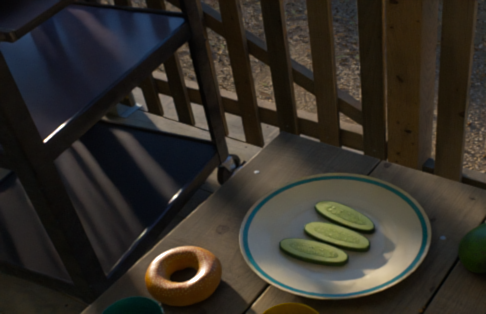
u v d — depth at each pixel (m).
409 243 0.941
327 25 1.766
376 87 1.808
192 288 0.901
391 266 0.914
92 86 1.570
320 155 1.140
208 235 1.023
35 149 1.369
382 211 1.005
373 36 1.704
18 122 1.312
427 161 1.929
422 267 0.921
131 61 1.640
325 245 0.957
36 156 1.376
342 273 0.924
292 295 0.912
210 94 1.935
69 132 1.451
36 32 1.833
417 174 1.071
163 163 2.057
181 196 1.929
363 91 1.844
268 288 0.927
